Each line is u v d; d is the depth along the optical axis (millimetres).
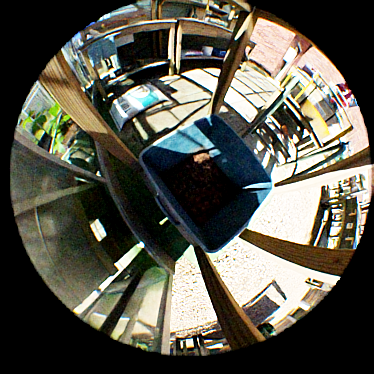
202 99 820
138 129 670
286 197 653
